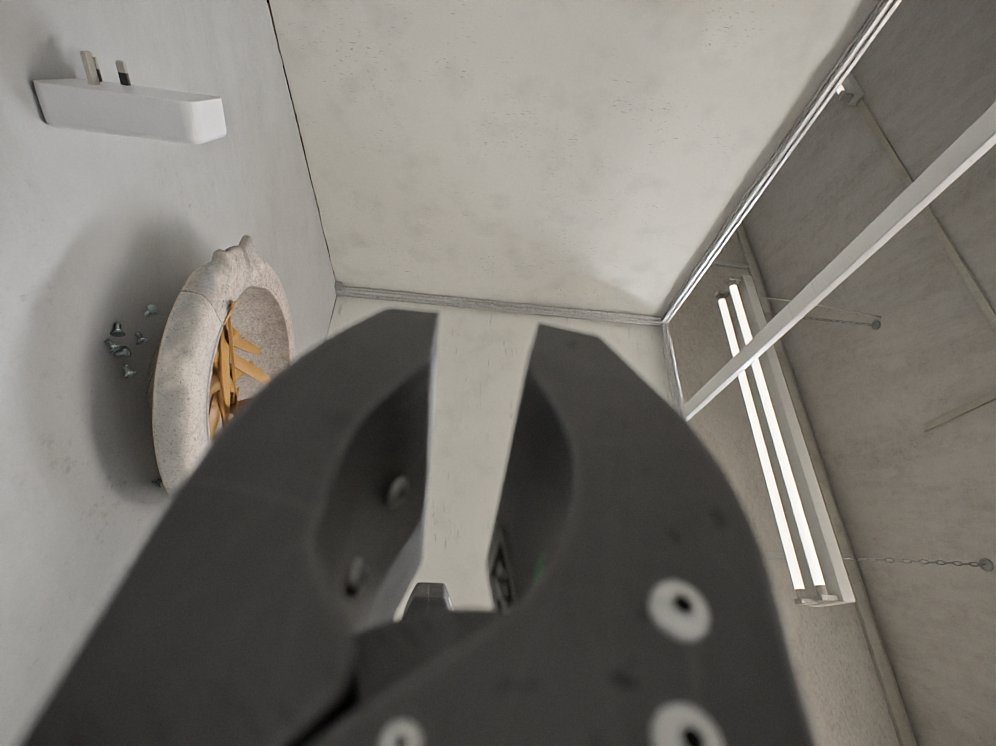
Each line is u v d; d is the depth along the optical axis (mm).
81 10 411
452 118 934
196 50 584
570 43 819
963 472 1681
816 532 1511
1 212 354
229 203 698
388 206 1121
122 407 504
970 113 1756
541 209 1117
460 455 1182
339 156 1011
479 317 1394
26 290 380
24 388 385
